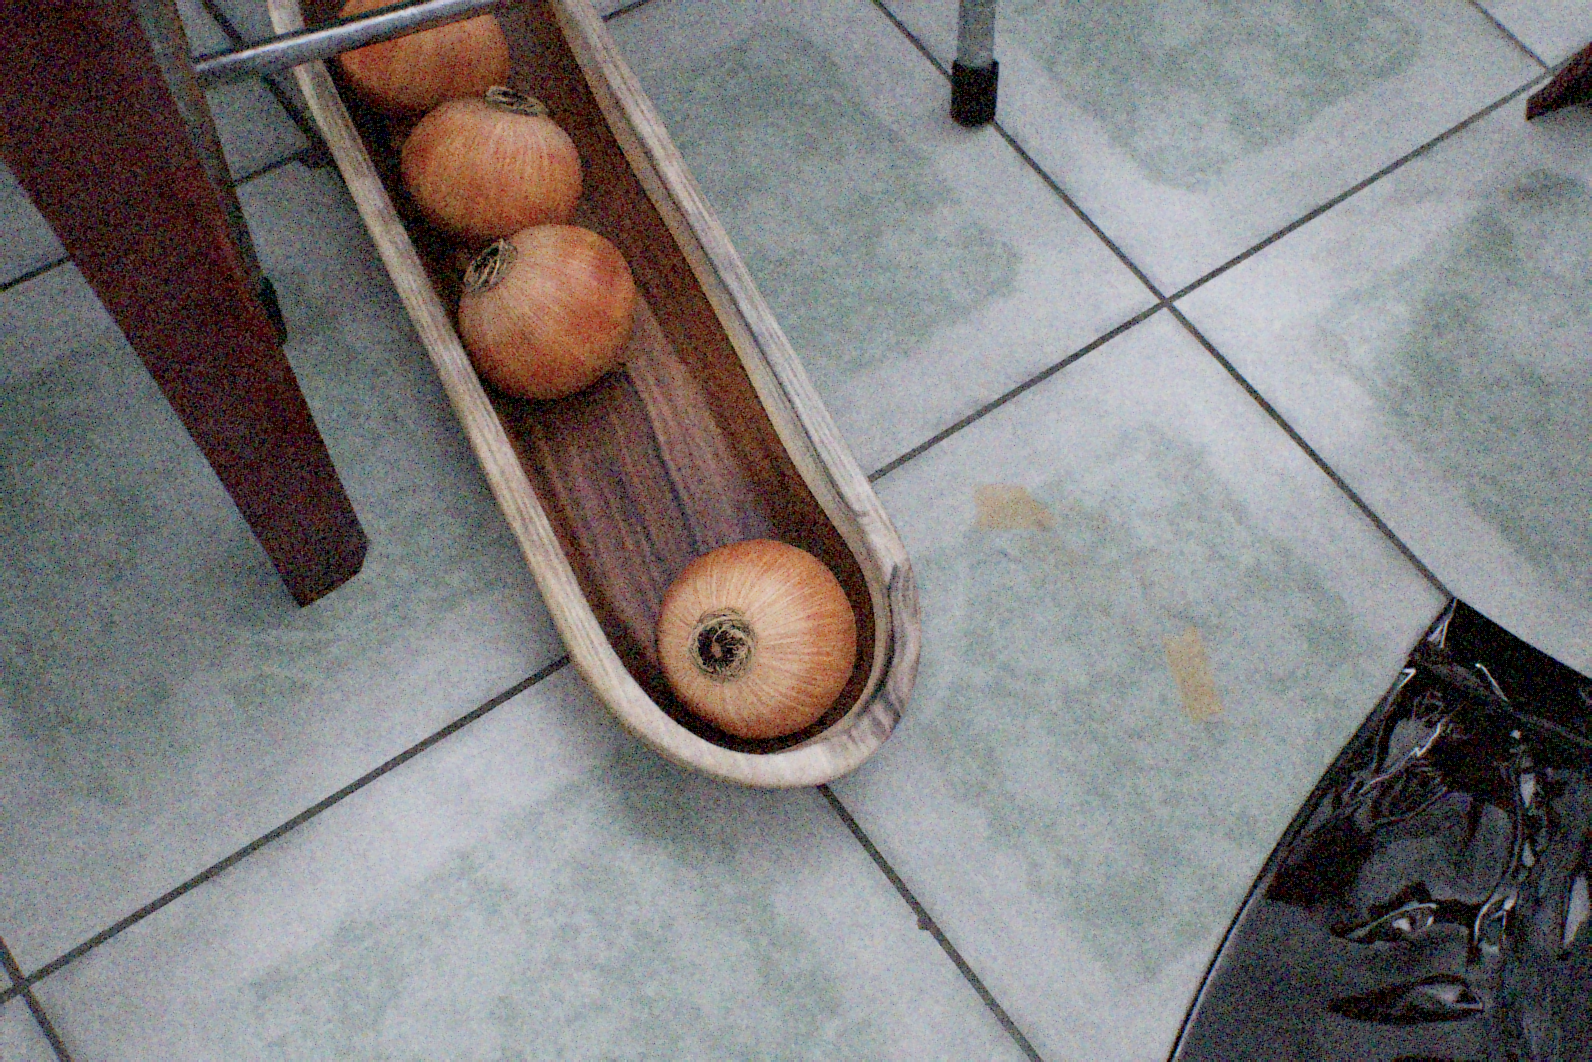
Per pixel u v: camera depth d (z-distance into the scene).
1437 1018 0.714
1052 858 0.736
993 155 0.909
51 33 0.454
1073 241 0.889
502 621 0.756
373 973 0.681
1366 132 0.947
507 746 0.730
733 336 0.777
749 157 0.889
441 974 0.684
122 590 0.742
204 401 0.604
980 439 0.827
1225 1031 0.706
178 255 0.543
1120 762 0.760
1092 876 0.734
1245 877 0.742
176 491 0.766
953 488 0.813
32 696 0.716
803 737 0.705
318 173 0.853
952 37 0.943
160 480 0.767
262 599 0.747
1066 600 0.793
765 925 0.708
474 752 0.727
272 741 0.719
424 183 0.769
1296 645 0.796
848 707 0.711
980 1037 0.698
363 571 0.759
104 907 0.681
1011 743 0.758
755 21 0.932
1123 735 0.766
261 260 0.826
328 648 0.741
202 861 0.693
